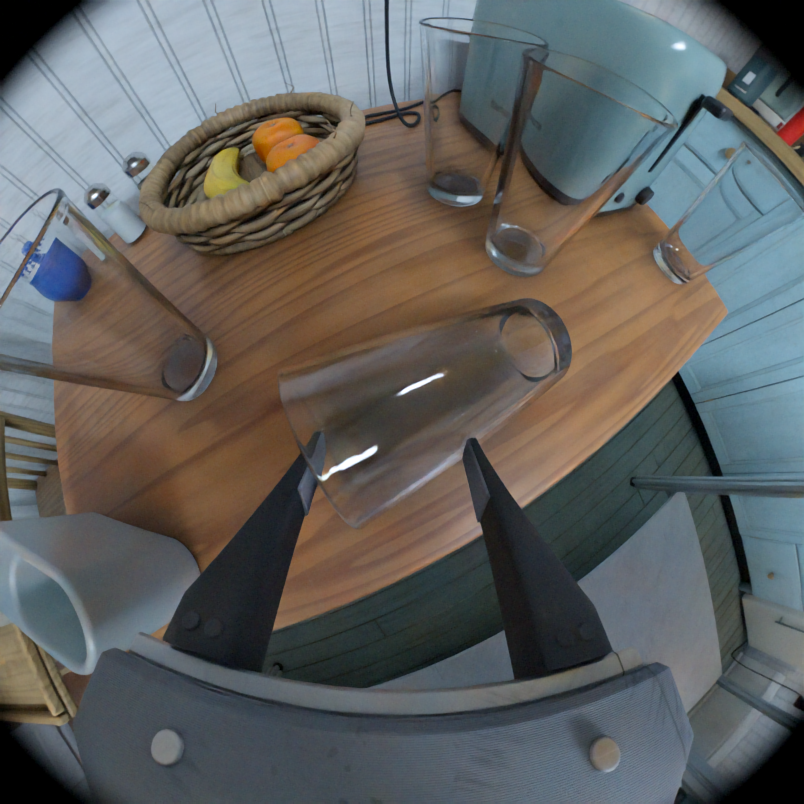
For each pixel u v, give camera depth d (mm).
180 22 89
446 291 200
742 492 408
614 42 73
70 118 99
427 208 220
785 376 429
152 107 150
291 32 151
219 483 168
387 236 212
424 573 824
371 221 216
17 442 236
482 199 225
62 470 165
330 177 184
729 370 640
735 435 679
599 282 206
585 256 212
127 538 129
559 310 198
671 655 508
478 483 93
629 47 70
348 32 173
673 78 69
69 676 573
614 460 900
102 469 167
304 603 152
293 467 89
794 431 430
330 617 784
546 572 56
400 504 167
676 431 922
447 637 768
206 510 164
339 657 746
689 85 69
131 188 216
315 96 187
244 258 209
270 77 194
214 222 154
